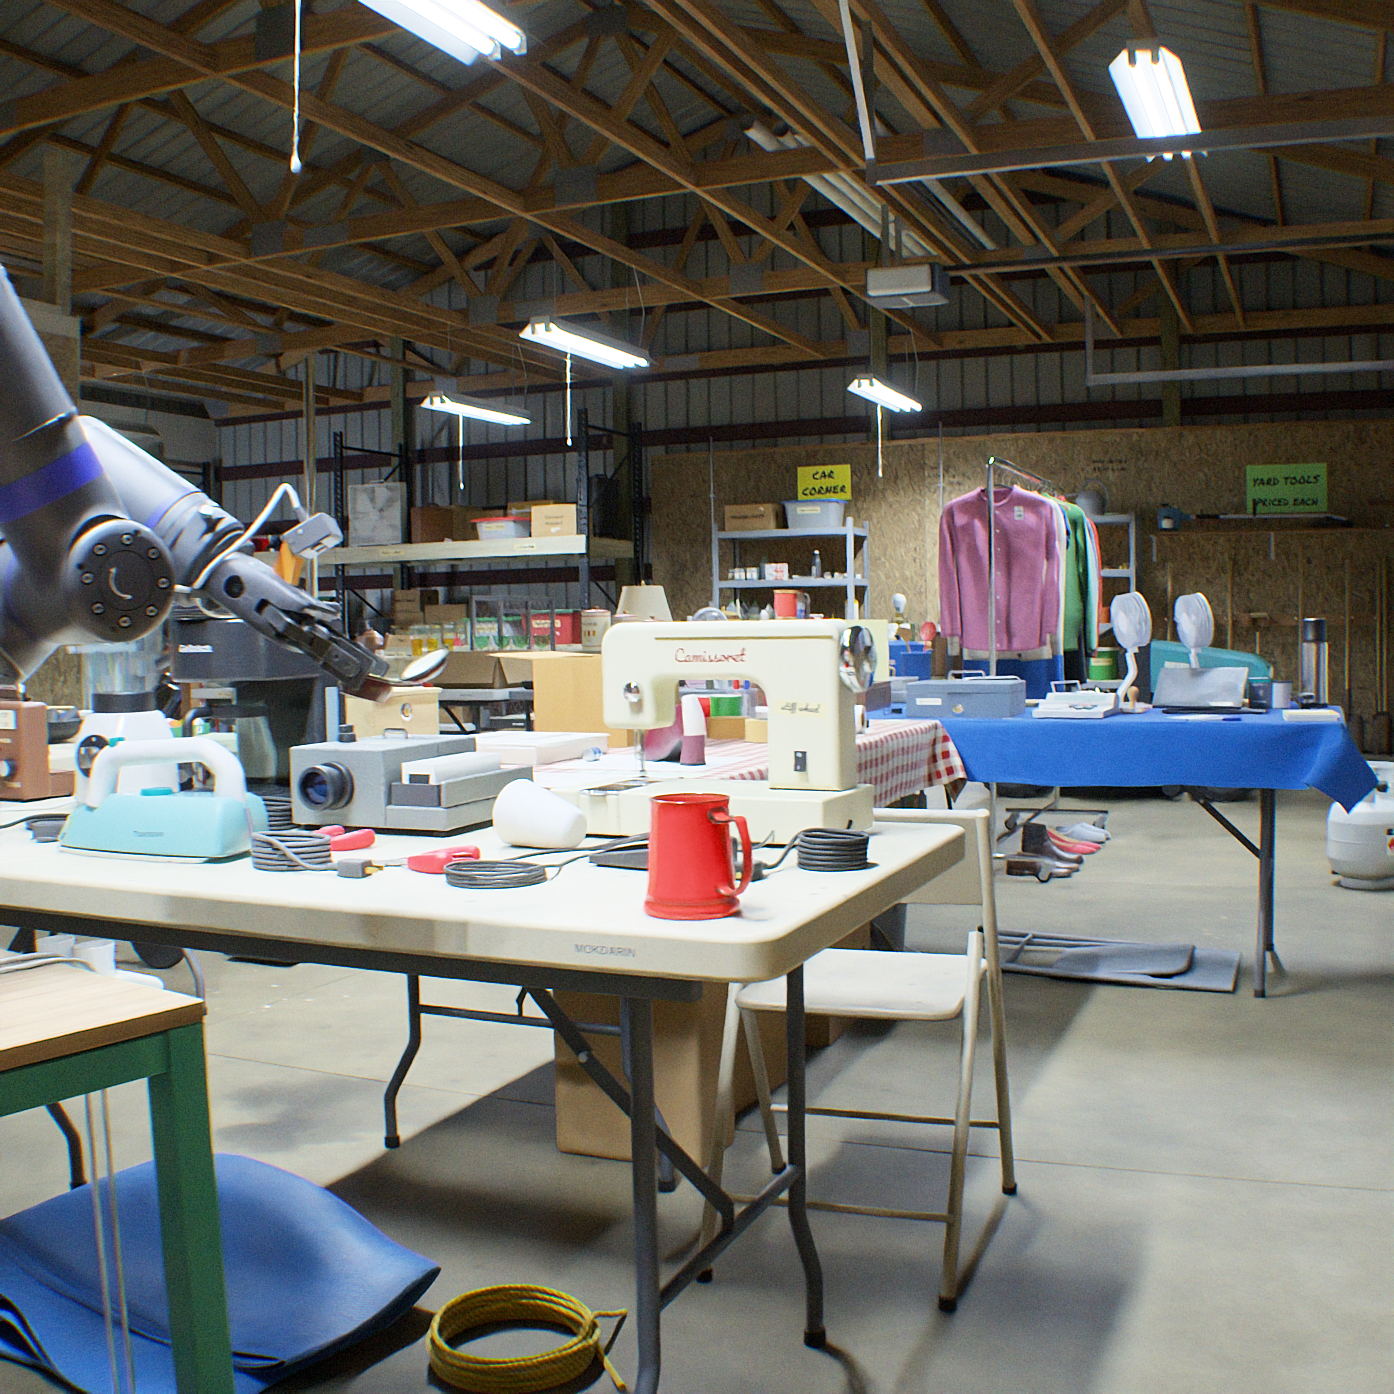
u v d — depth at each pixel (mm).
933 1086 3215
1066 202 11524
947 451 11869
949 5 8348
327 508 14377
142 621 1164
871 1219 2480
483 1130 2963
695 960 1319
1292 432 10839
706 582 12726
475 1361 1896
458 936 1414
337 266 13074
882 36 5357
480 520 12249
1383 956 4266
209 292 11559
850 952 2633
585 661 3342
